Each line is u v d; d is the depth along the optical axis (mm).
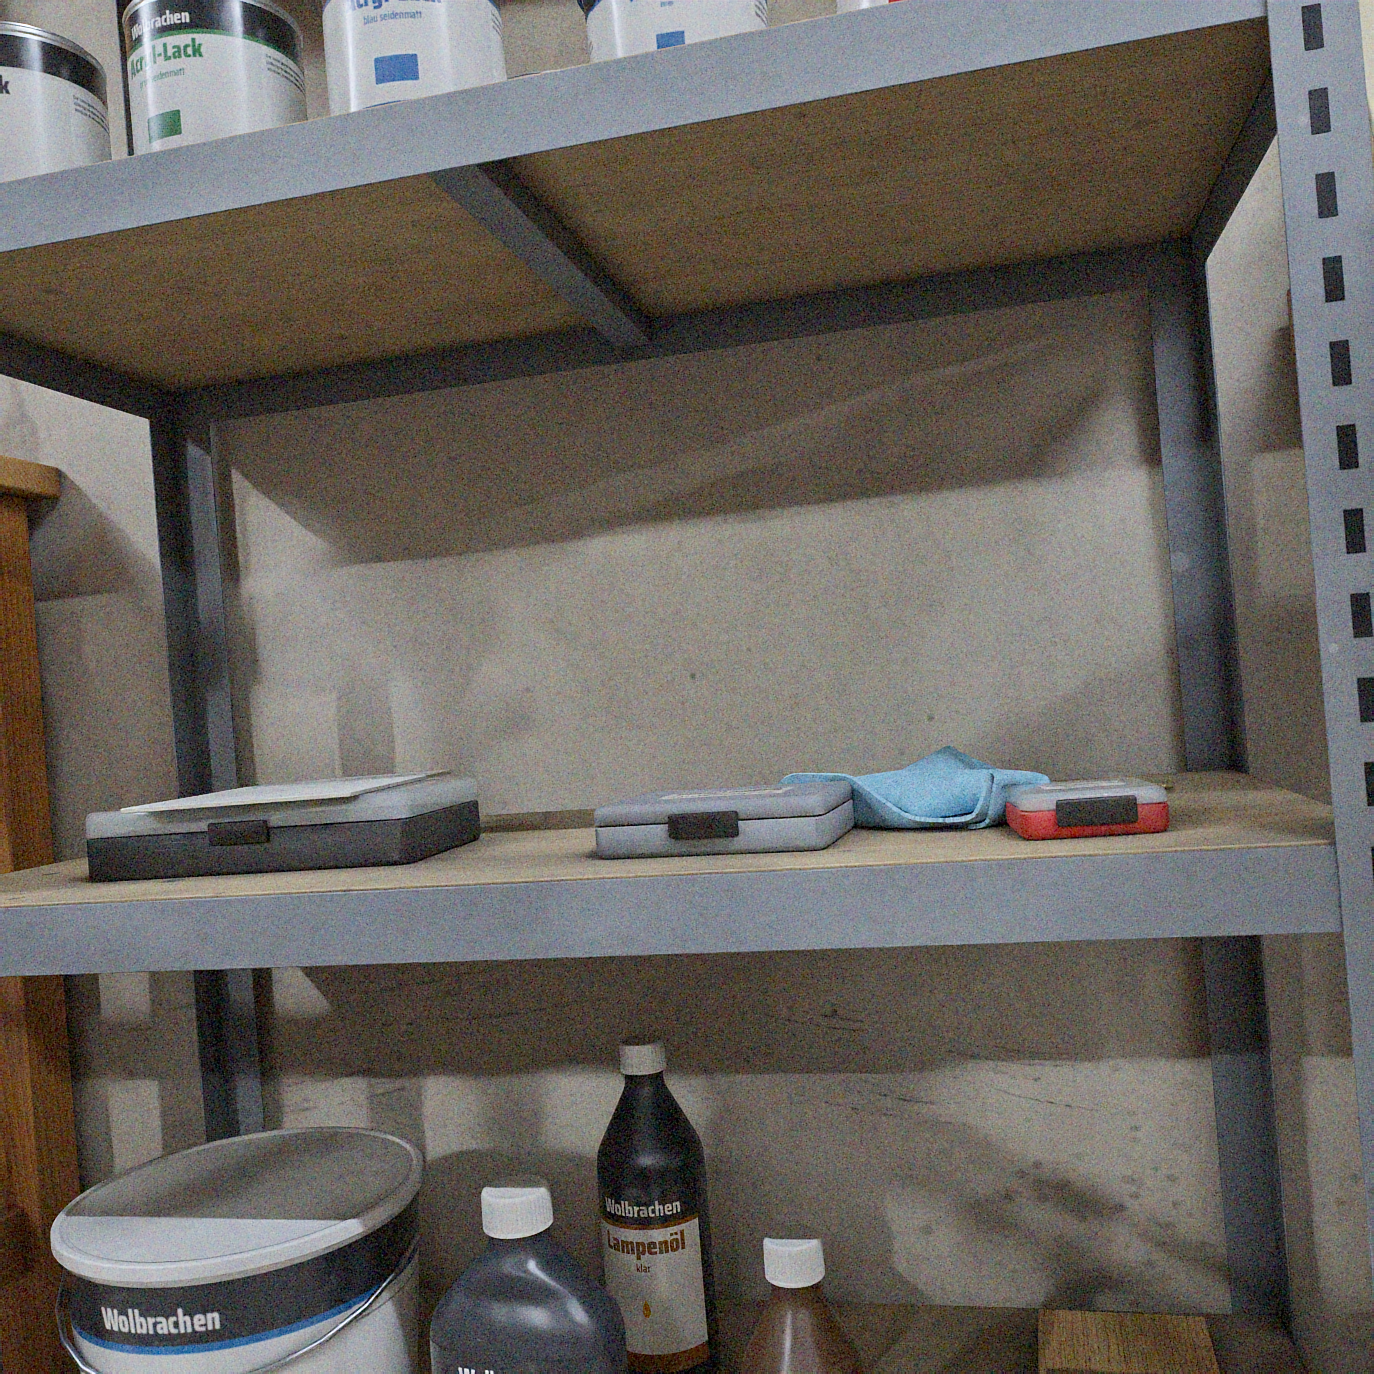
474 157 663
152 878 808
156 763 1210
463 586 1136
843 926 625
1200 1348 895
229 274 885
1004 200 863
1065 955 1022
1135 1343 909
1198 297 970
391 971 1157
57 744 1235
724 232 881
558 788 1118
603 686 1107
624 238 877
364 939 684
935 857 623
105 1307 756
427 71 712
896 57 613
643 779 1100
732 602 1080
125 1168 1224
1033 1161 1030
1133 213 909
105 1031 1227
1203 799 780
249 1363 752
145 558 1209
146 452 1207
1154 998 1007
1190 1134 1002
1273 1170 956
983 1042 1038
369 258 876
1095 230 938
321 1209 809
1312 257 570
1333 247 568
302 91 804
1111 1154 1016
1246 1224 973
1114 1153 1016
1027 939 605
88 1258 758
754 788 769
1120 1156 1015
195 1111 1205
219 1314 746
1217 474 953
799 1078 1073
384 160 675
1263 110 726
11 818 1160
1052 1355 902
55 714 1235
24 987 1159
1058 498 1018
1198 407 973
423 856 793
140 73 764
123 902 719
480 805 1135
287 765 1178
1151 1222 1010
